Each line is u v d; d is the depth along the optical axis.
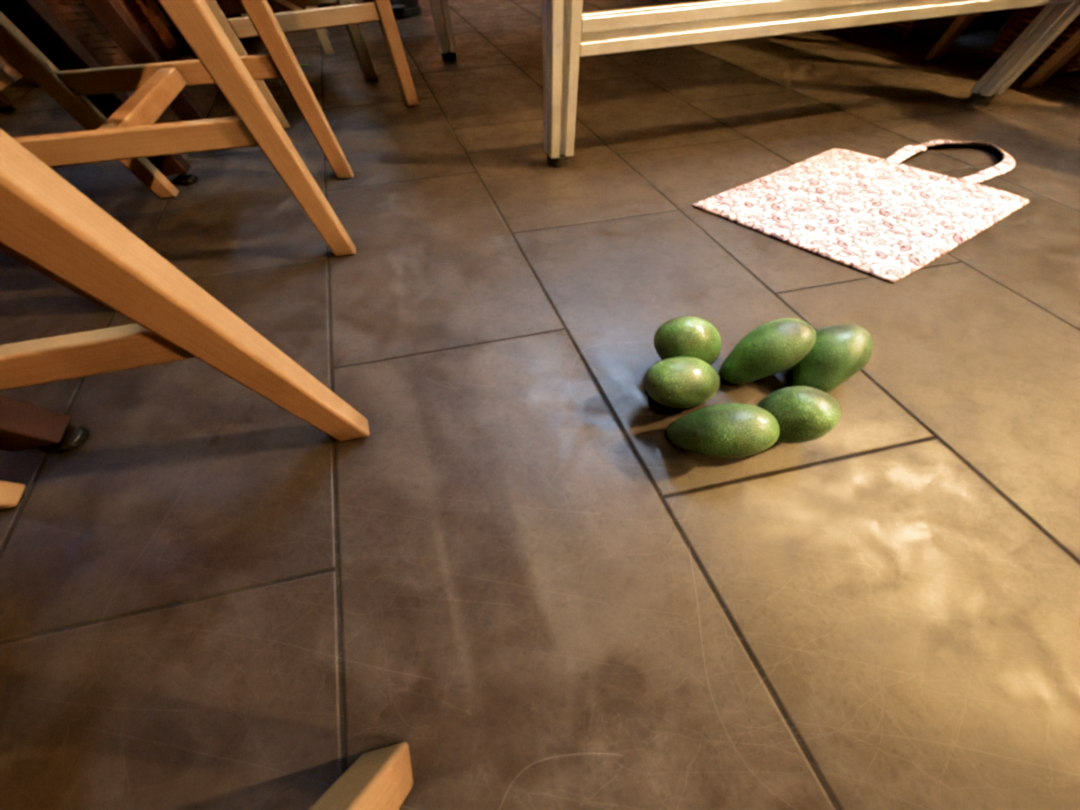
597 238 0.588
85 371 0.225
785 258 0.544
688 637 0.279
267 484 0.361
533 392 0.416
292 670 0.274
